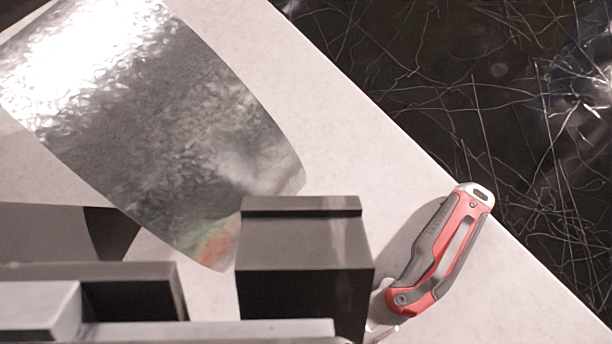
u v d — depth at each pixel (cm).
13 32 29.2
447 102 28.9
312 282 6.3
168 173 12.8
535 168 27.7
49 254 10.5
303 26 30.3
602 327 24.8
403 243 25.9
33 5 145.8
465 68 29.7
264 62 29.2
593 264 25.9
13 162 26.5
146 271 5.6
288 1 30.9
